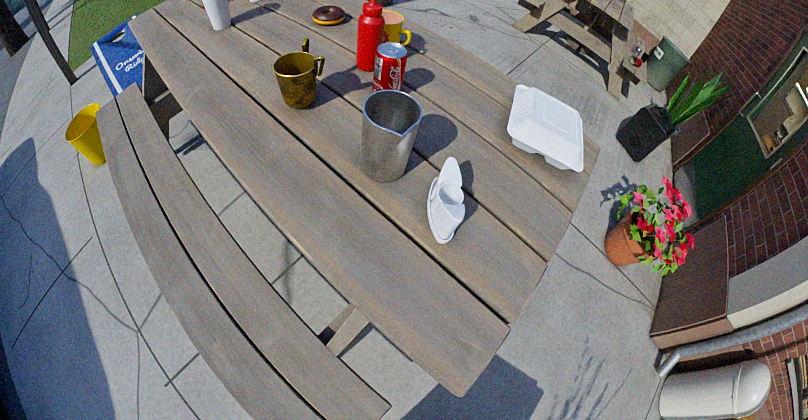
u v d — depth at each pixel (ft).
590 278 4.190
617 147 5.951
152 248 2.329
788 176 1.439
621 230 4.017
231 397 2.909
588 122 6.195
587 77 7.409
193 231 2.476
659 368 3.223
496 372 3.414
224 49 2.239
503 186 1.794
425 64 2.323
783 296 1.081
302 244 1.481
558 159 1.780
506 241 1.612
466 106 2.115
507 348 3.581
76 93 5.153
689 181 4.942
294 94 1.727
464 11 8.201
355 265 1.461
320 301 3.667
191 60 2.147
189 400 2.767
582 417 3.074
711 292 2.691
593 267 4.294
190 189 2.677
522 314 3.828
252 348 2.082
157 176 2.700
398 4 7.854
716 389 1.923
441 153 1.860
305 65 1.795
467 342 1.328
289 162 1.708
